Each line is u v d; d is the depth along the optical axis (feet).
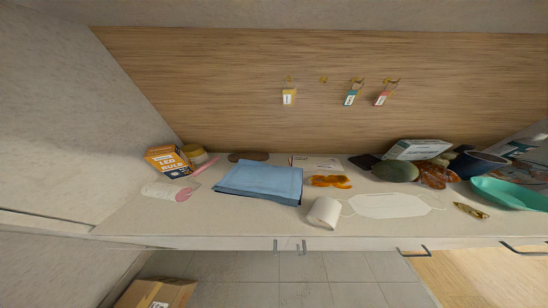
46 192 0.637
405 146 1.294
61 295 1.571
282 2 0.520
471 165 1.140
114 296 2.059
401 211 0.922
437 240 1.010
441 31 0.778
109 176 0.874
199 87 1.035
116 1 0.529
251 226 0.822
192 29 0.773
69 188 0.707
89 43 0.772
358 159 1.480
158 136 1.223
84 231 0.786
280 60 0.893
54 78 0.654
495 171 1.218
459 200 1.030
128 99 0.976
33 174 0.603
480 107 1.166
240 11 0.590
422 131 1.387
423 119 1.268
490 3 0.507
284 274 2.411
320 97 1.097
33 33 0.597
